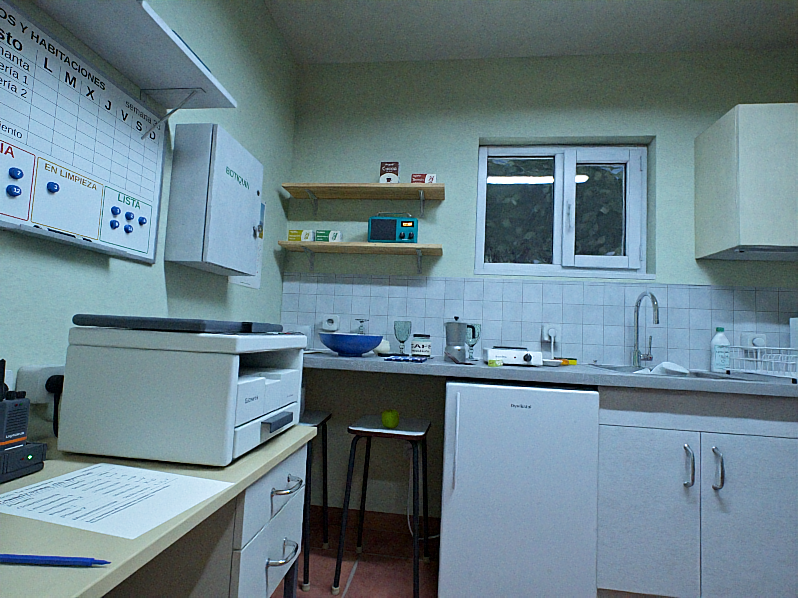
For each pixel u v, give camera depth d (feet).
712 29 6.487
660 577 4.720
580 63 7.192
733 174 5.864
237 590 2.566
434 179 6.901
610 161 7.250
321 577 5.571
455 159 7.328
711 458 4.751
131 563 1.616
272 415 3.233
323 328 7.183
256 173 5.324
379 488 7.050
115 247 3.703
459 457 4.961
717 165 6.230
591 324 6.812
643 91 7.027
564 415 4.854
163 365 2.685
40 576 1.462
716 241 6.183
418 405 7.078
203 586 2.592
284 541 3.264
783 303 6.491
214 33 5.129
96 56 3.475
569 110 7.153
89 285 3.495
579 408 4.840
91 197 3.437
